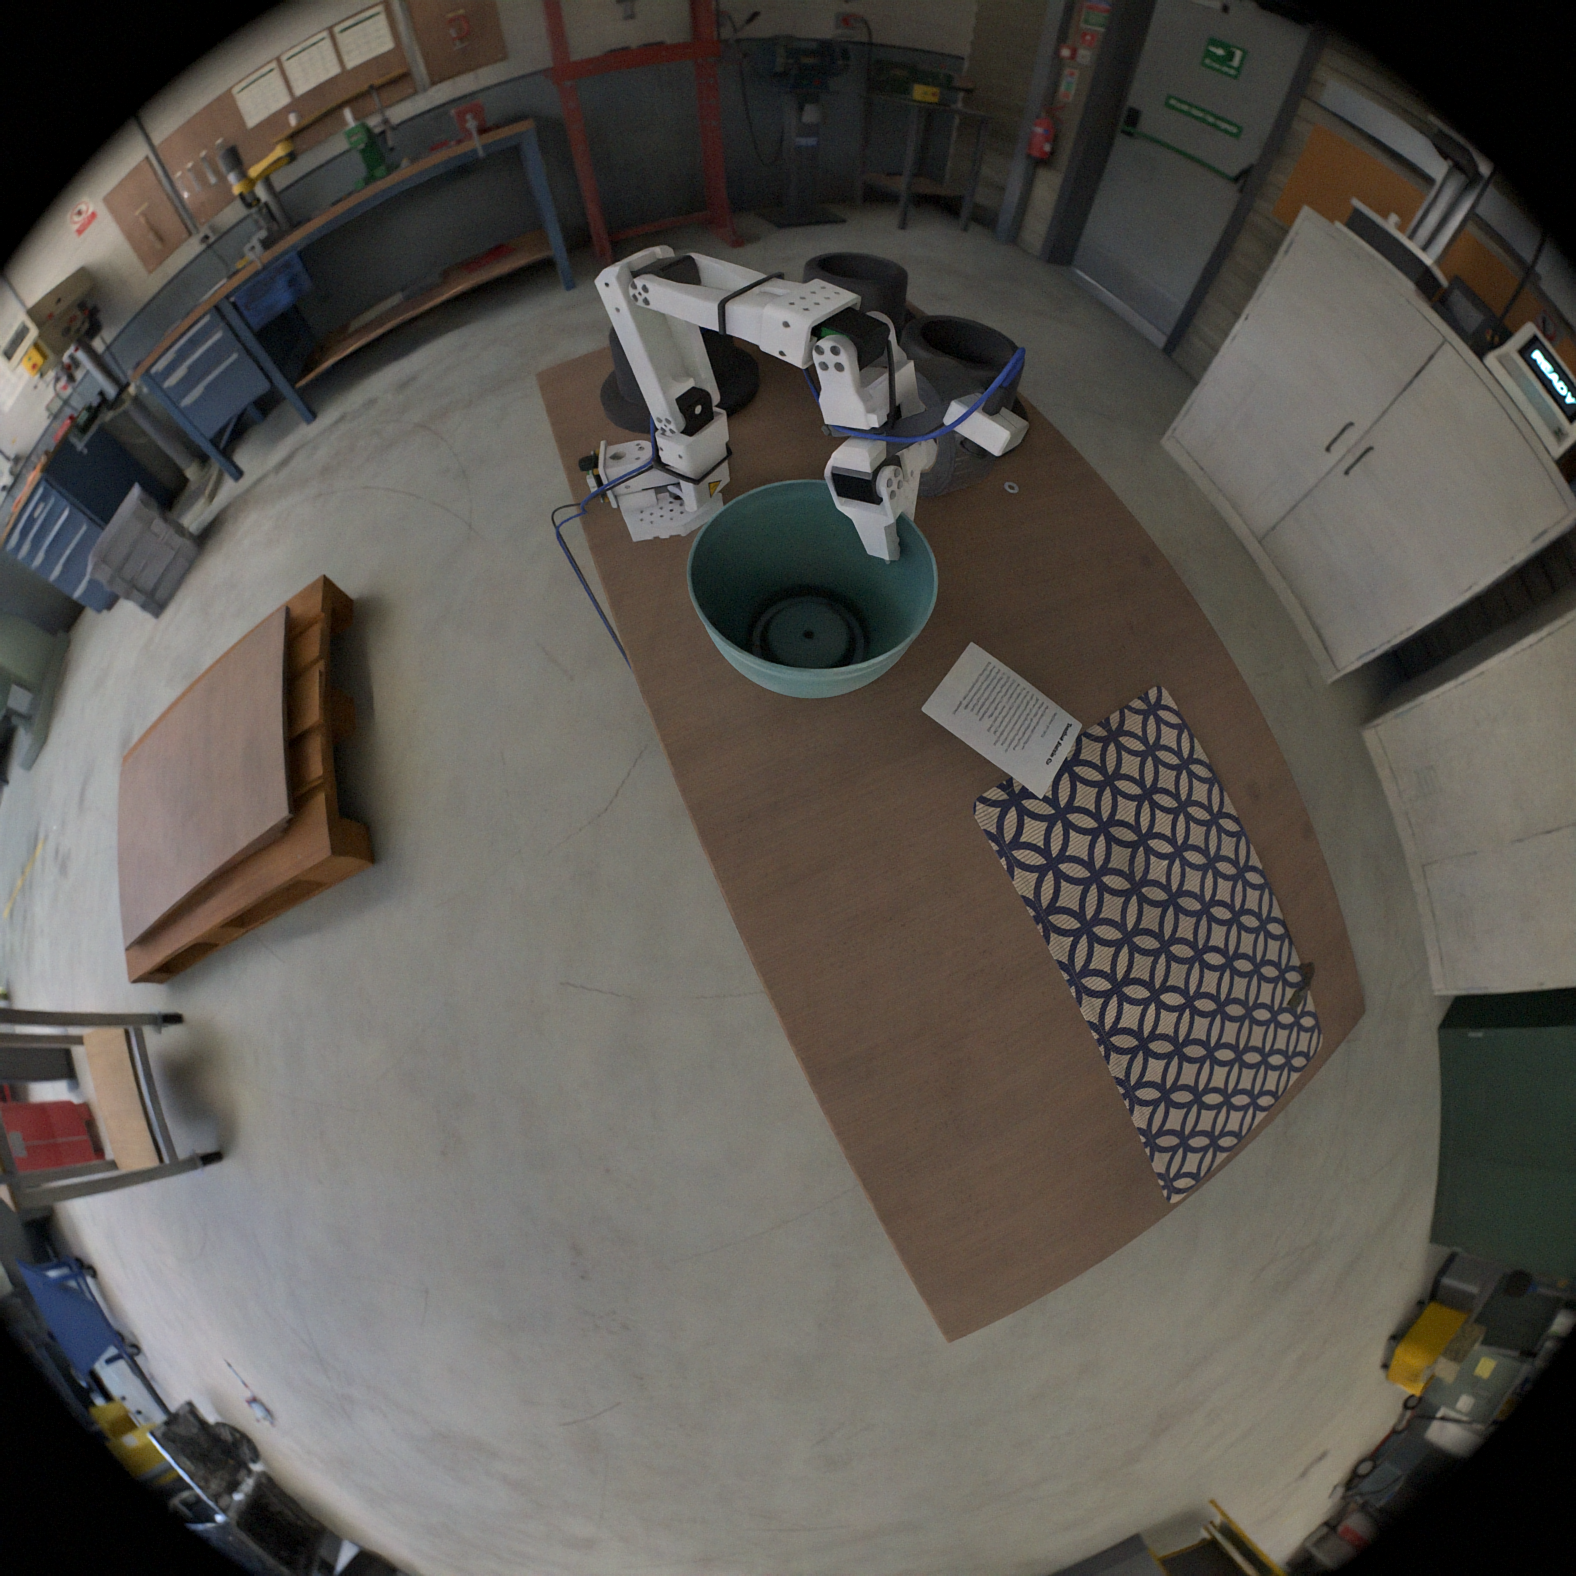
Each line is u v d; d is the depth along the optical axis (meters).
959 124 1.314
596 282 0.226
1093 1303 0.740
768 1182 0.846
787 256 1.604
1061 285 1.635
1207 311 1.187
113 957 0.866
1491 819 0.624
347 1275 0.711
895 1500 0.559
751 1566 0.430
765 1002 0.931
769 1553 0.465
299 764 0.888
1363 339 0.456
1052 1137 0.337
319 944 0.934
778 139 1.375
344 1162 0.805
